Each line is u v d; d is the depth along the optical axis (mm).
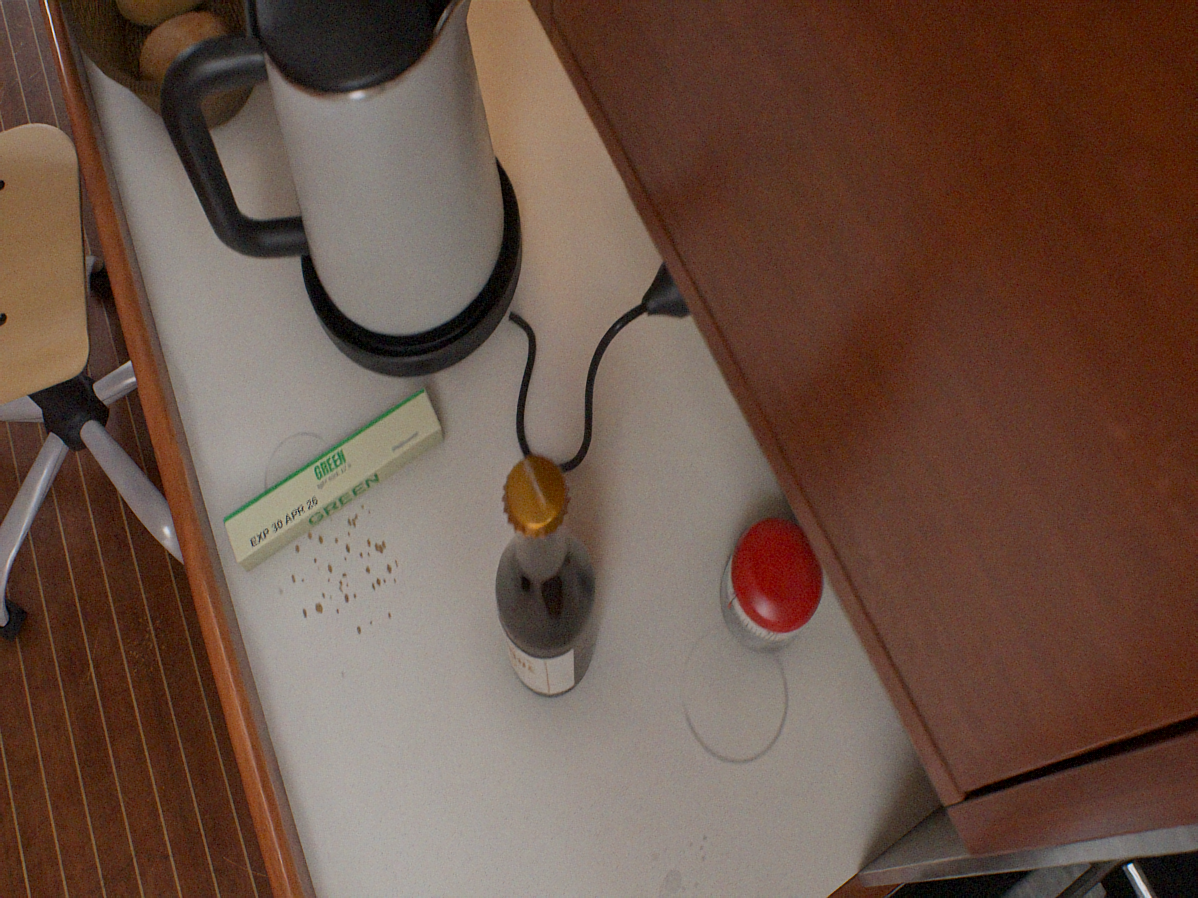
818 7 265
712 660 582
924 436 293
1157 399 198
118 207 689
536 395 648
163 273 685
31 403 1486
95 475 1605
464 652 585
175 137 517
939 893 669
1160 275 186
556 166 716
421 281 590
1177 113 169
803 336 349
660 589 599
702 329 451
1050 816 300
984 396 256
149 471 1607
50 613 1520
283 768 561
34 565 1549
